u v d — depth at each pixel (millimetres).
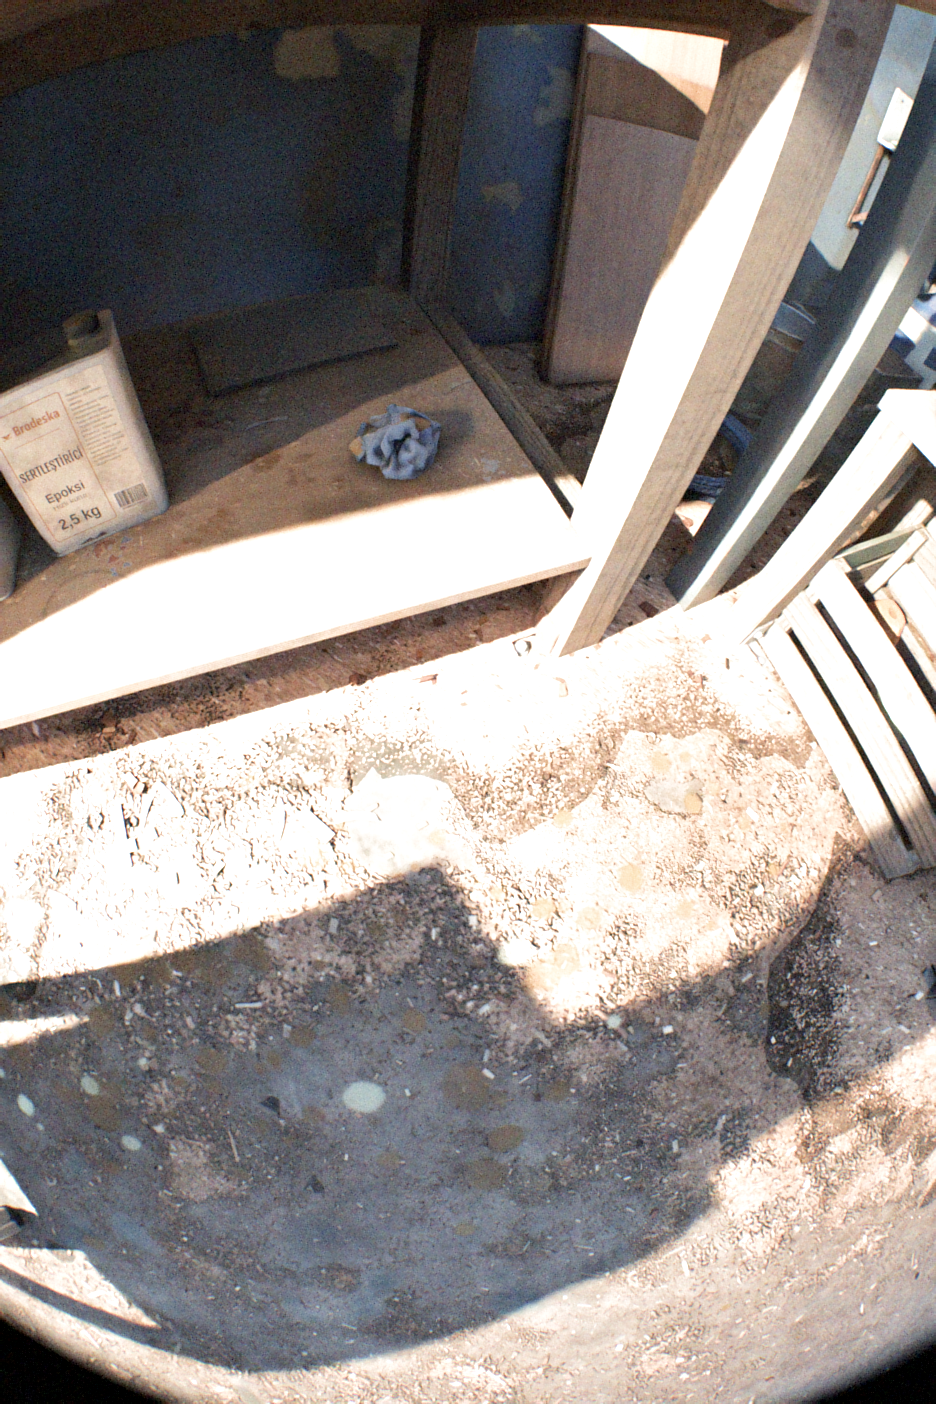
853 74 162
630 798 632
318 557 510
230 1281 174
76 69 348
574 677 706
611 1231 291
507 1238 285
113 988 398
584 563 561
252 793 572
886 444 462
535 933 525
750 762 676
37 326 668
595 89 654
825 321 433
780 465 555
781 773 671
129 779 544
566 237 879
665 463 440
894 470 472
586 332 1048
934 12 99
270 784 582
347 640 701
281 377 675
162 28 332
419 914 523
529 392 1083
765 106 199
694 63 644
